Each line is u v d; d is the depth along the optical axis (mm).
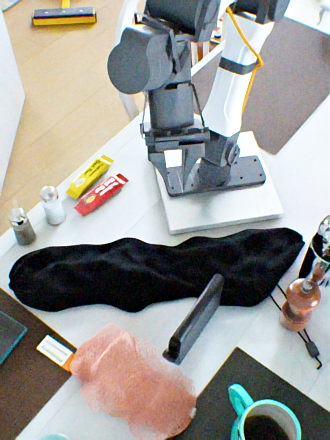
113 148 1139
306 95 1224
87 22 2679
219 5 615
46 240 1003
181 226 993
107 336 874
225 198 1030
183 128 654
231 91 875
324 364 850
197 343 876
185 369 850
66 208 1047
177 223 997
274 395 820
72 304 907
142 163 1112
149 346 875
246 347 870
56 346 874
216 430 791
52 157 2141
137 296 905
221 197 1031
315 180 1076
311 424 793
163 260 951
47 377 845
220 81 876
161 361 829
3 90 2046
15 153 2158
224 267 924
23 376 846
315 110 1195
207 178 1025
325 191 1058
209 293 812
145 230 1012
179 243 993
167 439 785
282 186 1068
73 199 1059
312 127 1165
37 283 901
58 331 894
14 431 796
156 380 815
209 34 628
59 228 1018
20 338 878
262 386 829
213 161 947
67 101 2335
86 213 1027
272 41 1345
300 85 1244
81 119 2267
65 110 2302
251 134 1130
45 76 2439
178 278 931
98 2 2787
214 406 812
